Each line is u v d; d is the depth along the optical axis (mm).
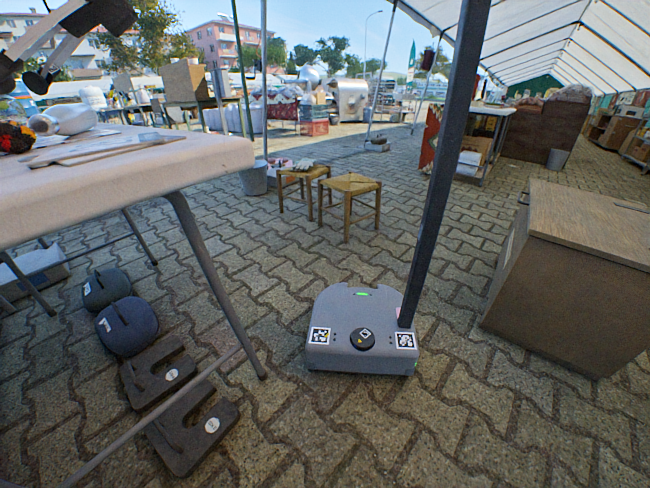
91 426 584
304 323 937
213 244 1408
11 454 496
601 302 585
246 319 948
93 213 202
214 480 515
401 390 716
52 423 575
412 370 705
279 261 1273
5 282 923
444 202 488
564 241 583
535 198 822
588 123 7334
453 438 596
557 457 534
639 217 712
